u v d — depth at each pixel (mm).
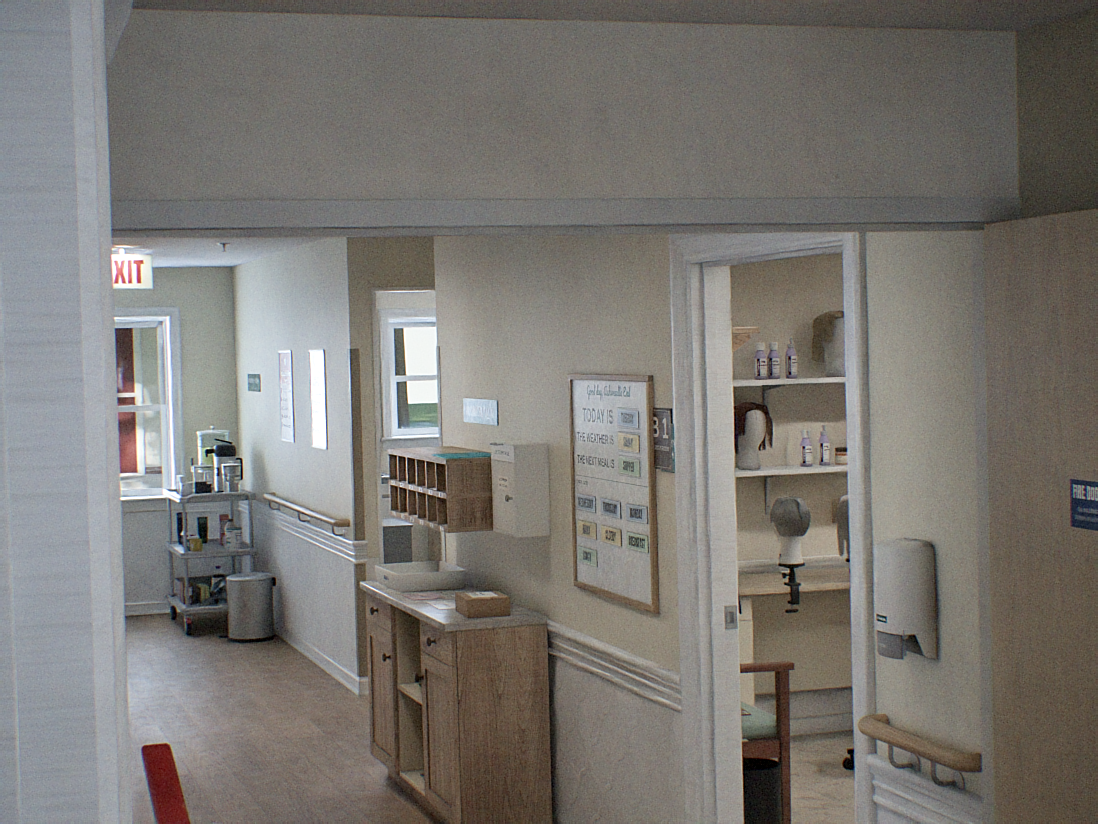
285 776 8423
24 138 912
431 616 7179
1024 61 3995
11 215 911
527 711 7090
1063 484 3708
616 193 3763
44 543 919
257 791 8150
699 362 5763
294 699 10279
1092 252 3574
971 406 4247
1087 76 3785
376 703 8234
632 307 6224
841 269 9027
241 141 3542
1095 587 3606
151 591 13838
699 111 3812
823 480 9025
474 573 8125
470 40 3668
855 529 4760
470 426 8100
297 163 3574
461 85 3664
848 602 8968
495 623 7045
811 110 3884
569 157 3733
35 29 912
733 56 3831
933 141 3968
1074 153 3836
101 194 958
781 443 8956
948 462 4351
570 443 6803
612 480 6428
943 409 4363
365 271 10302
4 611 902
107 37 1648
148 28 3487
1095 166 3770
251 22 3542
